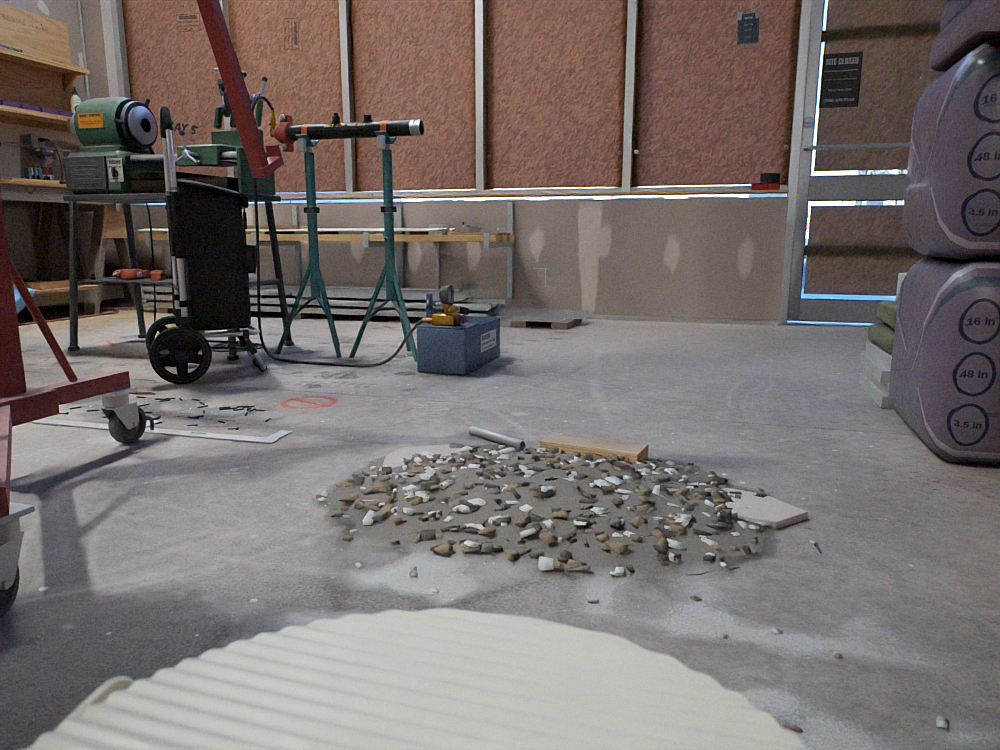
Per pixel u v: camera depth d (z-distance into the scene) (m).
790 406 2.254
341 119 4.904
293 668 0.322
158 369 2.525
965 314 1.600
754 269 4.175
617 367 2.903
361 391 2.462
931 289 1.720
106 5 5.169
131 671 0.892
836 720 0.801
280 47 4.936
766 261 4.149
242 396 2.386
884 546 1.249
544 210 4.464
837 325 4.190
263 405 2.262
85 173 3.171
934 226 1.668
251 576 1.138
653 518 1.302
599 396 2.389
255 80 5.035
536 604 1.053
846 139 4.095
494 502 1.373
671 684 0.310
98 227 4.746
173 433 1.927
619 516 1.301
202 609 1.038
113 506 1.428
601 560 1.171
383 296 4.323
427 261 4.749
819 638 0.963
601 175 4.477
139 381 2.624
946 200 1.611
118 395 1.774
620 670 0.323
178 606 1.047
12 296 1.494
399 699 0.304
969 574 1.147
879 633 0.976
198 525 1.336
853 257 4.178
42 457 1.738
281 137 3.001
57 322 4.336
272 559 1.197
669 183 4.370
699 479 1.548
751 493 1.458
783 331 3.965
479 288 4.679
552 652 0.335
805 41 3.980
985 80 1.527
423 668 0.323
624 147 4.359
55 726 0.792
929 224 1.710
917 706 0.827
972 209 1.572
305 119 4.981
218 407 2.236
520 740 0.279
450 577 1.133
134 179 3.121
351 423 2.050
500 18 4.478
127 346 3.428
